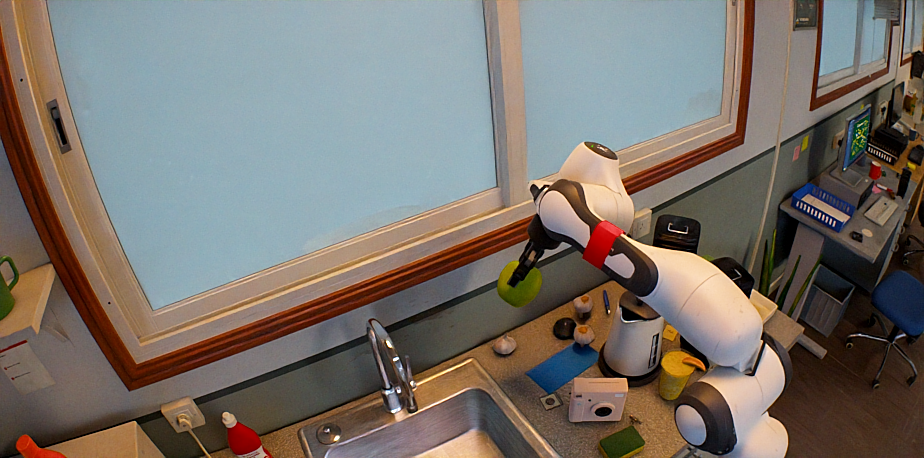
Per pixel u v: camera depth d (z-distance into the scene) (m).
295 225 1.048
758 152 1.802
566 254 1.420
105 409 0.905
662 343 1.296
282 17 0.848
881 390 1.755
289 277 1.081
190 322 0.993
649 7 1.219
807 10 1.627
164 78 0.782
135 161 0.814
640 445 0.995
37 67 0.622
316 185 1.034
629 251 0.685
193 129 0.853
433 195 1.189
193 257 0.956
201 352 0.968
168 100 0.804
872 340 2.059
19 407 0.768
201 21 0.773
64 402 0.838
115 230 0.841
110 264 0.851
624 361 1.167
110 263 0.850
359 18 0.922
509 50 1.065
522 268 0.978
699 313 0.609
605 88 1.263
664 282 0.656
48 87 0.650
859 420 1.666
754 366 0.572
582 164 0.859
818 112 2.046
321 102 0.962
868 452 1.493
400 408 1.207
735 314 0.577
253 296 1.055
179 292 0.969
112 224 0.833
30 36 0.588
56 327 0.774
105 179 0.793
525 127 1.183
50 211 0.690
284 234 1.043
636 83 1.312
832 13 1.910
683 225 1.282
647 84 1.336
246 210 0.977
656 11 1.237
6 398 0.741
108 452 0.779
